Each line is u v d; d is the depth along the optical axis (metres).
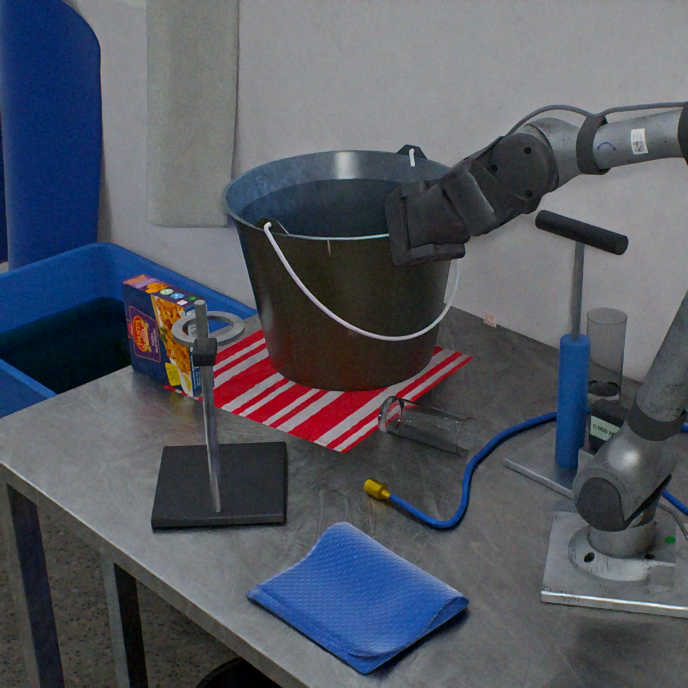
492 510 1.547
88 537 1.556
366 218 1.949
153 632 2.635
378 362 1.777
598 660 1.316
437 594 1.372
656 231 1.726
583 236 1.469
